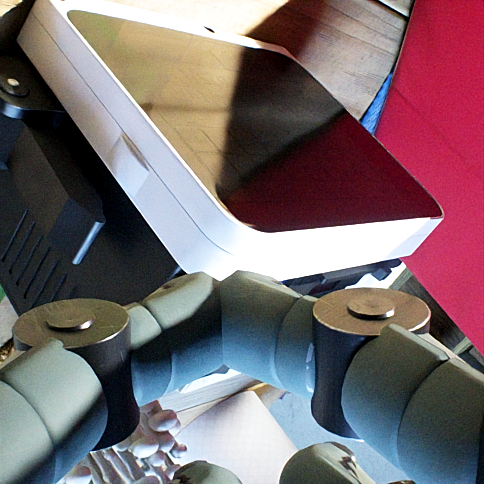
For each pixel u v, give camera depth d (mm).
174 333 99
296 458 126
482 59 340
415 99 411
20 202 245
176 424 400
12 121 217
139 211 204
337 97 415
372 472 2934
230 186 198
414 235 273
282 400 3203
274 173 221
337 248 229
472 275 442
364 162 277
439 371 78
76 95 219
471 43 342
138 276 209
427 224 273
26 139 215
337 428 94
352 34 372
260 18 316
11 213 249
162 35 258
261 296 103
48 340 87
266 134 241
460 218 425
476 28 332
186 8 283
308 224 208
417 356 82
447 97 382
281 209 206
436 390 76
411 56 393
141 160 202
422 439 75
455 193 419
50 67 227
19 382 79
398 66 411
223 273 193
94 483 346
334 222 219
